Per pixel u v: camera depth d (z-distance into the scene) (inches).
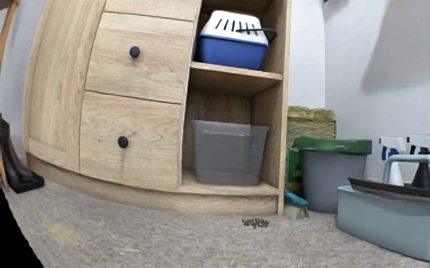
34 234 4.16
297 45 54.01
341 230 22.94
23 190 8.38
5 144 9.21
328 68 54.19
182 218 22.90
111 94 23.46
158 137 24.62
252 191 28.26
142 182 22.78
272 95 35.90
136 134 23.64
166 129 25.16
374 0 41.48
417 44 31.74
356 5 46.61
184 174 33.83
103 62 23.24
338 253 16.96
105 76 23.13
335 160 30.55
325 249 17.99
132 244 13.16
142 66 25.23
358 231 20.37
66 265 4.82
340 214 23.53
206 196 26.47
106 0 24.38
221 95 44.31
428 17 29.91
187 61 28.24
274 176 31.42
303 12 56.32
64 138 19.52
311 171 31.82
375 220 18.76
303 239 20.57
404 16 34.42
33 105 17.53
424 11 30.61
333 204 29.93
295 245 19.01
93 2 23.34
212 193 26.40
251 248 17.75
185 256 14.05
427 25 30.08
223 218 25.46
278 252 17.30
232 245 17.93
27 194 8.89
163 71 26.16
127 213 19.59
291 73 52.19
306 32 55.55
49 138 18.28
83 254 7.82
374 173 36.45
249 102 46.09
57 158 18.19
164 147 24.68
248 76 32.04
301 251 17.64
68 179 19.18
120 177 21.78
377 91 38.89
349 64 47.09
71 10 21.95
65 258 5.54
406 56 33.64
